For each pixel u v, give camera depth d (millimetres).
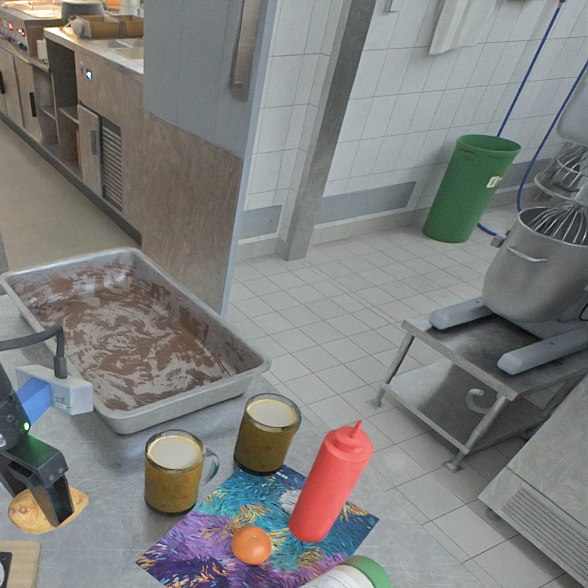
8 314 973
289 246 3101
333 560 620
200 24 1840
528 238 1509
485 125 3250
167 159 2337
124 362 878
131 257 1027
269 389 841
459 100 3018
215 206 2159
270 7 1571
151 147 2415
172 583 593
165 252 2670
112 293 1035
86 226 3444
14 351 893
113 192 3259
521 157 3616
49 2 4187
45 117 4005
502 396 1717
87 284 1032
